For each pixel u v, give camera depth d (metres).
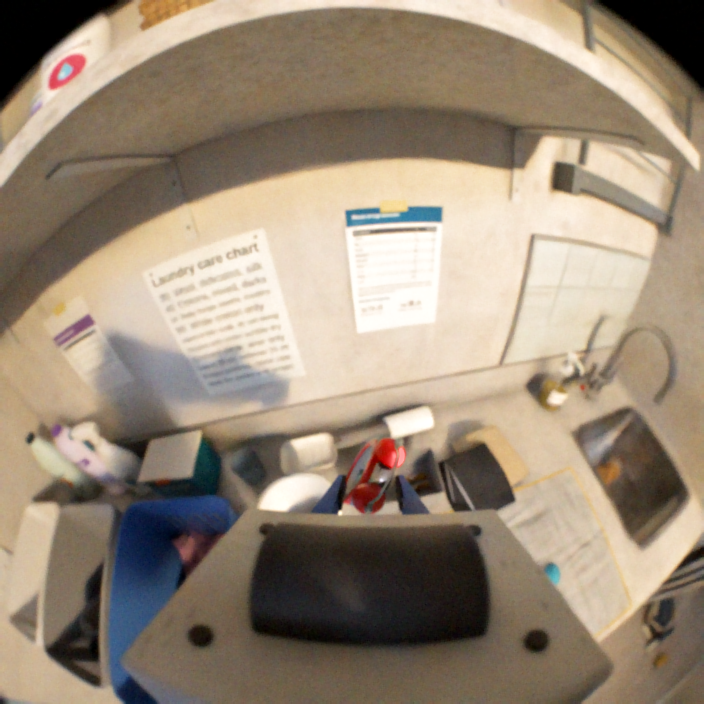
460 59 0.068
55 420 0.445
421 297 0.432
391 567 0.053
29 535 0.279
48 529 0.351
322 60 0.076
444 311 0.462
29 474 0.350
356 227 0.331
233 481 0.549
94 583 0.315
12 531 0.235
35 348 0.299
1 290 0.169
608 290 0.447
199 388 0.491
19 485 0.305
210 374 0.467
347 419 0.615
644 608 0.615
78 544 0.321
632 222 0.313
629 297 0.465
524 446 0.530
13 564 0.190
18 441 0.331
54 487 0.434
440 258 0.385
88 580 0.304
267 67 0.073
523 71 0.061
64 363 0.353
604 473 0.574
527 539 0.396
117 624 0.199
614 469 0.571
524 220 0.339
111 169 0.127
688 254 0.248
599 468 0.588
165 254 0.296
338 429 0.622
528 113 0.143
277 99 0.133
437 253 0.375
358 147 0.249
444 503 0.474
